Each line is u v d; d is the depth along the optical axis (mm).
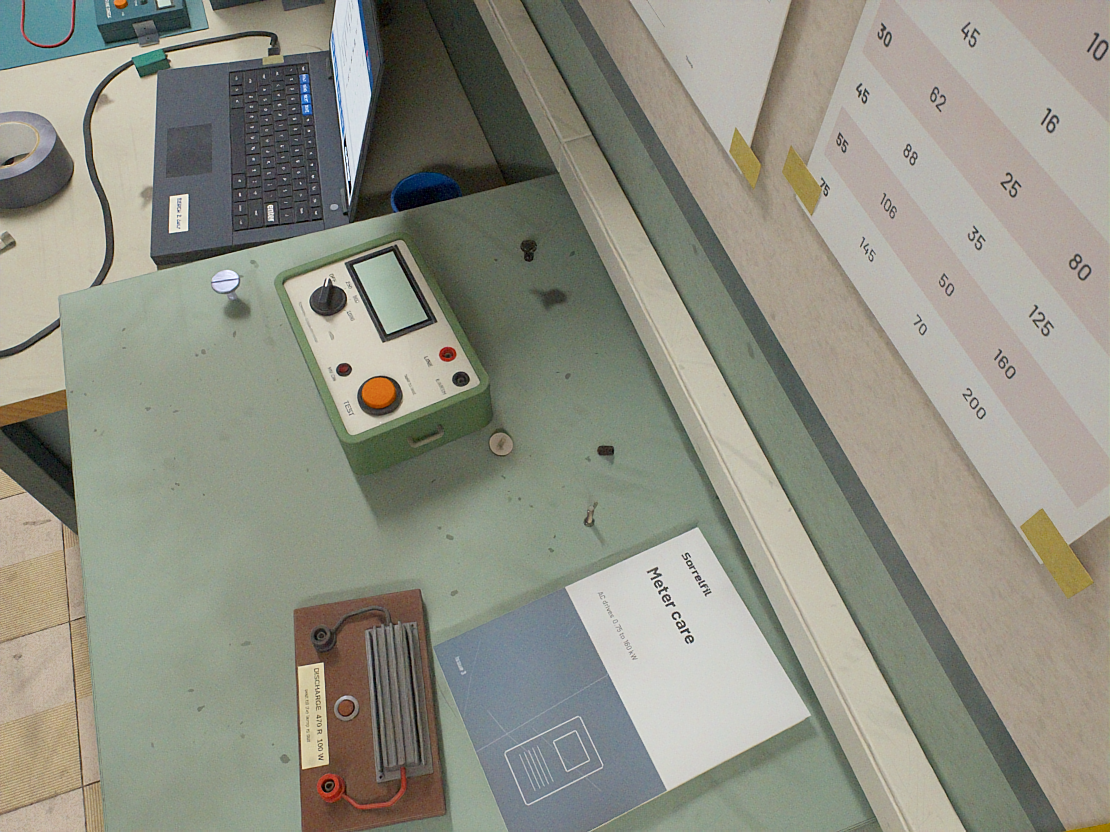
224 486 672
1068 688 359
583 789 552
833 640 515
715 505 668
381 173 1118
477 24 1028
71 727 1536
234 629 616
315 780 554
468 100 1189
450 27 1183
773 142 461
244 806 558
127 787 563
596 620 607
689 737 569
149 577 635
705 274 596
